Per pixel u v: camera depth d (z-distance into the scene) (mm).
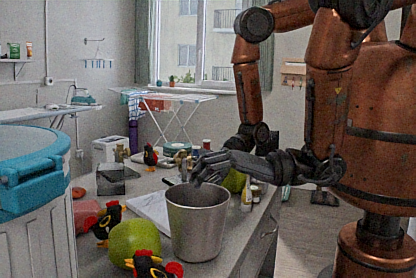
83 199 850
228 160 512
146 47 3823
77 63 3148
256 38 818
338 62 431
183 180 997
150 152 1115
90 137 3430
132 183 990
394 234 776
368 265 744
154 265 473
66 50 2993
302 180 533
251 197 817
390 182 626
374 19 411
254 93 864
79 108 2575
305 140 521
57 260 342
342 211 2880
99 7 3356
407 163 606
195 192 675
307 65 469
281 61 3348
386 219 768
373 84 628
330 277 907
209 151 557
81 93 3244
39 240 316
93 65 3372
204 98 3412
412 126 594
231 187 922
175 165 1176
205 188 674
